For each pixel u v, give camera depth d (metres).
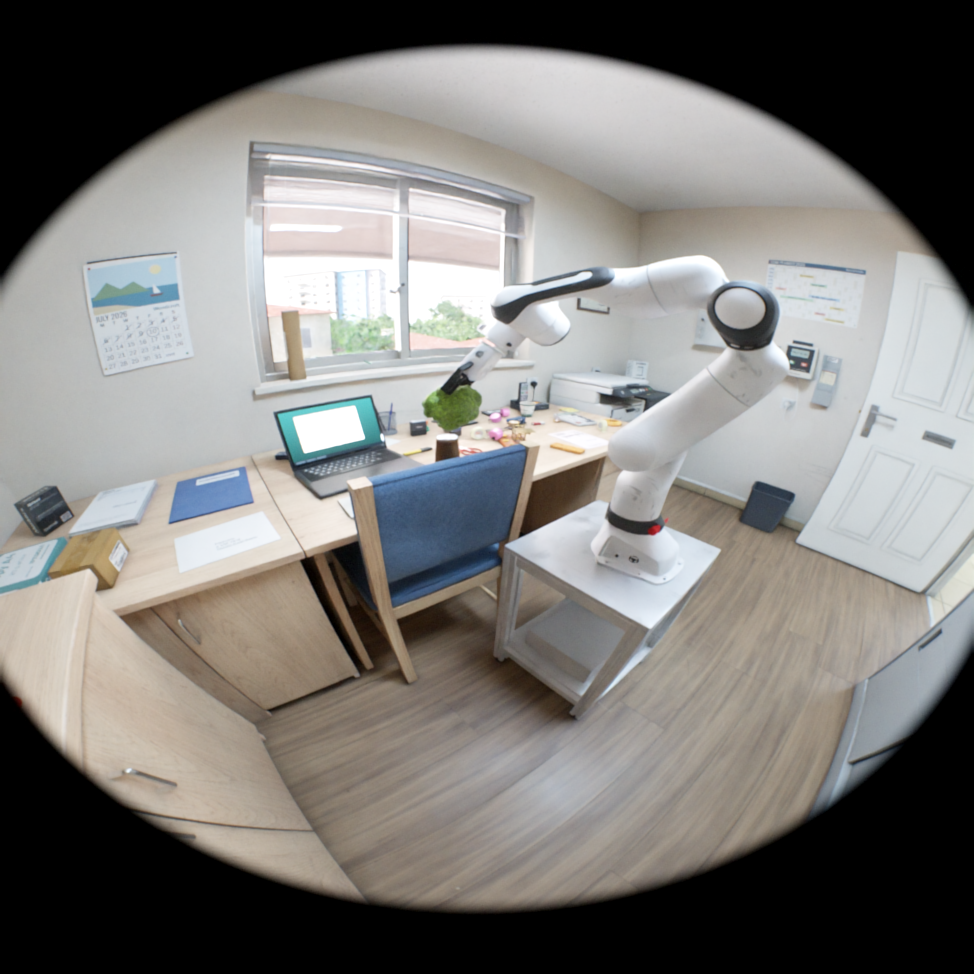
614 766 0.714
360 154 0.838
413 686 1.015
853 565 1.458
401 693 0.985
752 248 1.430
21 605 0.264
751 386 0.447
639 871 0.387
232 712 0.642
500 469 0.774
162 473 0.998
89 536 0.523
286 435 0.975
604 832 0.515
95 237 0.520
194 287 0.804
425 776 0.704
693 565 0.740
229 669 0.680
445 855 0.470
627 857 0.432
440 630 1.265
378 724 0.864
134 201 0.528
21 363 0.545
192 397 0.969
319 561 0.760
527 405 1.611
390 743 0.803
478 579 1.023
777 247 1.319
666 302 0.477
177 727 0.369
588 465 1.387
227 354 0.981
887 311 1.035
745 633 1.152
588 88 0.578
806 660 0.958
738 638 1.134
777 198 1.084
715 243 1.575
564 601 1.255
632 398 2.001
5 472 0.606
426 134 0.887
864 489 1.330
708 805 0.535
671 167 1.075
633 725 0.845
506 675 1.068
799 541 1.699
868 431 1.239
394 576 0.792
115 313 0.681
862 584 1.299
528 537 0.864
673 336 2.098
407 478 0.652
